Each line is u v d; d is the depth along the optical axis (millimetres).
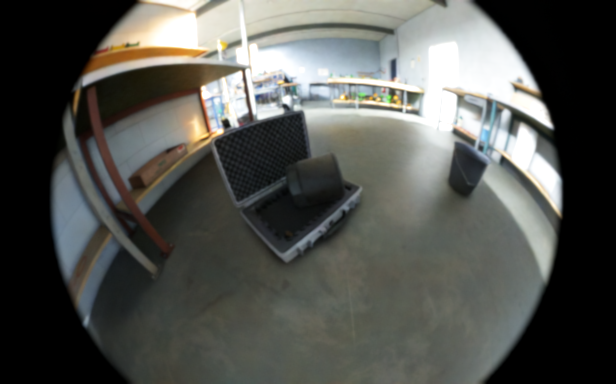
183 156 915
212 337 285
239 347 274
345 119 2278
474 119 1354
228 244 582
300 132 755
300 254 499
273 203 694
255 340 298
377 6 1553
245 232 631
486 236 399
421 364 164
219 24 1965
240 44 3625
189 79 758
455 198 647
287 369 231
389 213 639
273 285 443
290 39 4492
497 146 974
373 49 4497
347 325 324
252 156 627
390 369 188
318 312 366
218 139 498
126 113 473
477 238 414
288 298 407
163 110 855
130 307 255
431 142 1411
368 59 4885
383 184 813
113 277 328
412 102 3422
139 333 185
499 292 182
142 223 405
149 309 292
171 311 320
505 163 863
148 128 746
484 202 567
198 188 980
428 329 243
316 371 224
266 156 671
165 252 516
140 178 566
